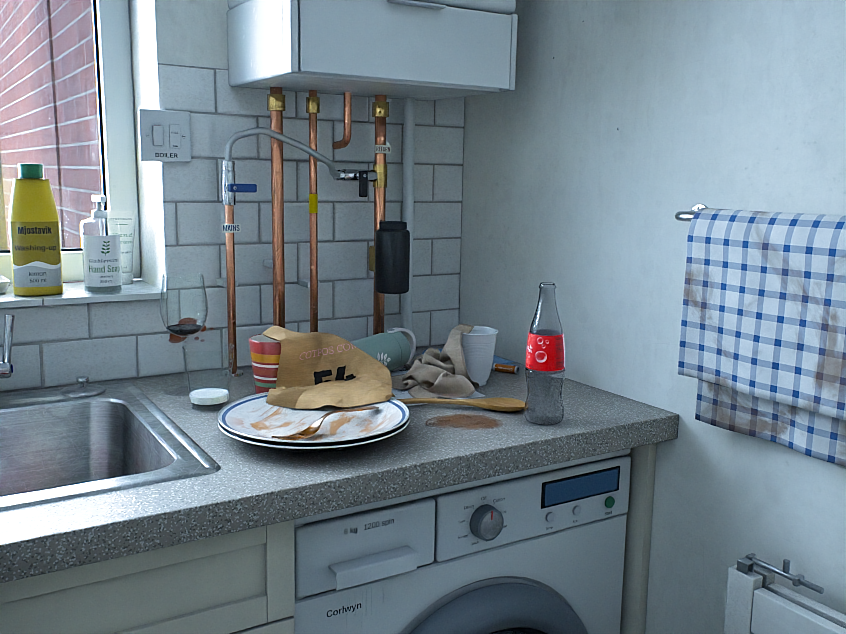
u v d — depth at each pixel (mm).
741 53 1170
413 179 1649
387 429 1106
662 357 1331
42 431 1296
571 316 1509
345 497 1015
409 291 1682
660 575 1371
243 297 1555
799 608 1075
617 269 1402
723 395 1187
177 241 1478
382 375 1324
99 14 1519
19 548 830
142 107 1523
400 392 1406
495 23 1413
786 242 1043
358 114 1620
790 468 1151
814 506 1125
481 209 1722
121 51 1546
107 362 1446
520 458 1153
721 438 1245
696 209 1246
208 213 1497
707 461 1271
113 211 1535
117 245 1433
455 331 1447
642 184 1341
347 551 1107
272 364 1332
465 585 1230
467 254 1777
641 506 1369
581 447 1210
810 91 1086
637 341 1375
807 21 1084
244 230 1537
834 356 1001
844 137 1052
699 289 1162
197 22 1442
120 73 1550
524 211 1602
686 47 1249
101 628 933
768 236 1065
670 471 1335
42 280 1387
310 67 1255
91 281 1420
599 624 1391
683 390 1300
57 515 890
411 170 1642
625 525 1388
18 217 1361
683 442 1308
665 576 1362
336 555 1099
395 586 1161
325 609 1108
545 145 1536
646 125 1326
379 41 1307
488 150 1687
